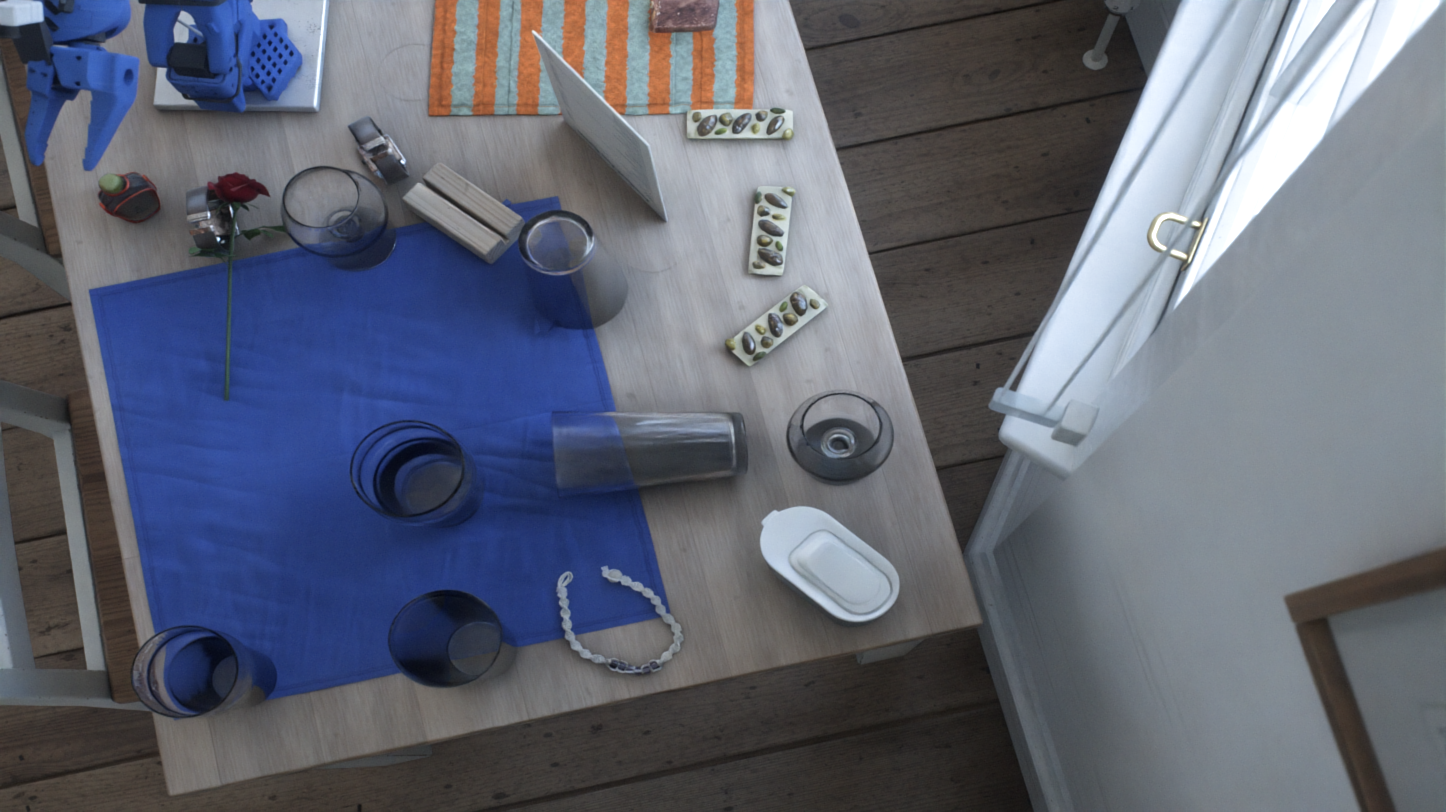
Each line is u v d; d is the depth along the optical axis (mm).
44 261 1951
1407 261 701
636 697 1511
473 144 1632
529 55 1650
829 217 1612
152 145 1634
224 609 1530
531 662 1517
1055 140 2425
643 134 1633
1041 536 1724
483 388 1575
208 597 1532
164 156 1631
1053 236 2392
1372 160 723
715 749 2233
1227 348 965
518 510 1548
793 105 1638
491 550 1540
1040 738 2051
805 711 2243
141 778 2230
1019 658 2058
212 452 1563
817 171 1622
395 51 1655
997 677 2193
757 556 1537
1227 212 1452
